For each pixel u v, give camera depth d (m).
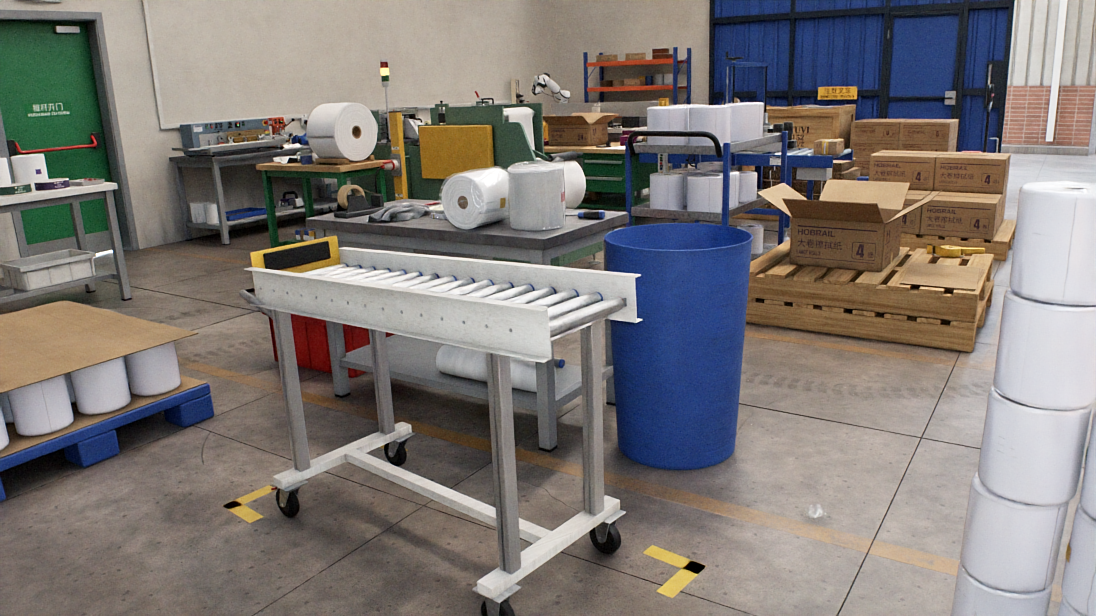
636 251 2.564
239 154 7.281
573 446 2.966
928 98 9.689
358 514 2.537
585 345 2.059
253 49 7.998
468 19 10.678
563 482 2.699
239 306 5.116
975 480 1.728
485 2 10.925
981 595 1.713
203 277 5.992
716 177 4.403
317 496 2.659
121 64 6.895
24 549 2.371
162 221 7.422
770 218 7.449
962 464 2.699
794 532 2.342
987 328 4.124
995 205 5.529
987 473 1.671
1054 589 2.011
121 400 3.049
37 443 2.759
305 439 2.483
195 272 6.178
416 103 10.063
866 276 4.110
